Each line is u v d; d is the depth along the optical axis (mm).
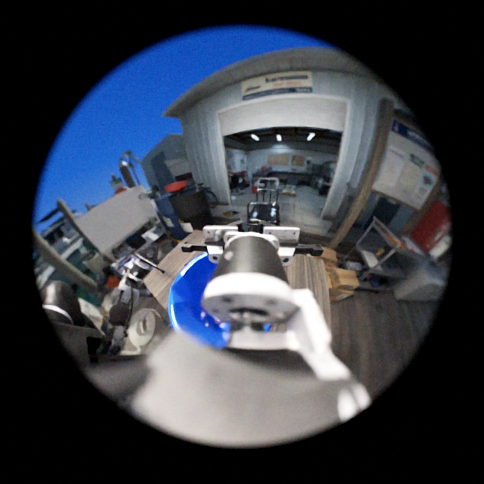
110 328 94
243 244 64
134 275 214
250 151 5961
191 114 1588
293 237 103
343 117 735
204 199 1266
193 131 1954
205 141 2099
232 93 1076
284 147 5001
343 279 634
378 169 362
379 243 1273
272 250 65
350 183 1411
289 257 84
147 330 646
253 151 5891
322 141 3732
